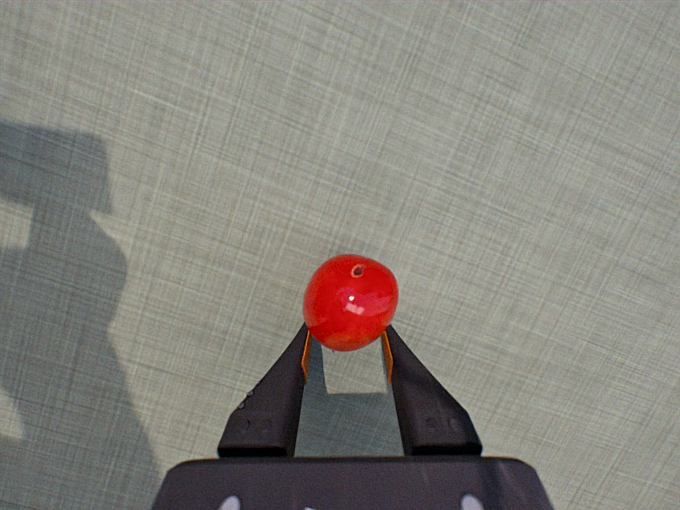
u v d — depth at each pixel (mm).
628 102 169
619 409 204
